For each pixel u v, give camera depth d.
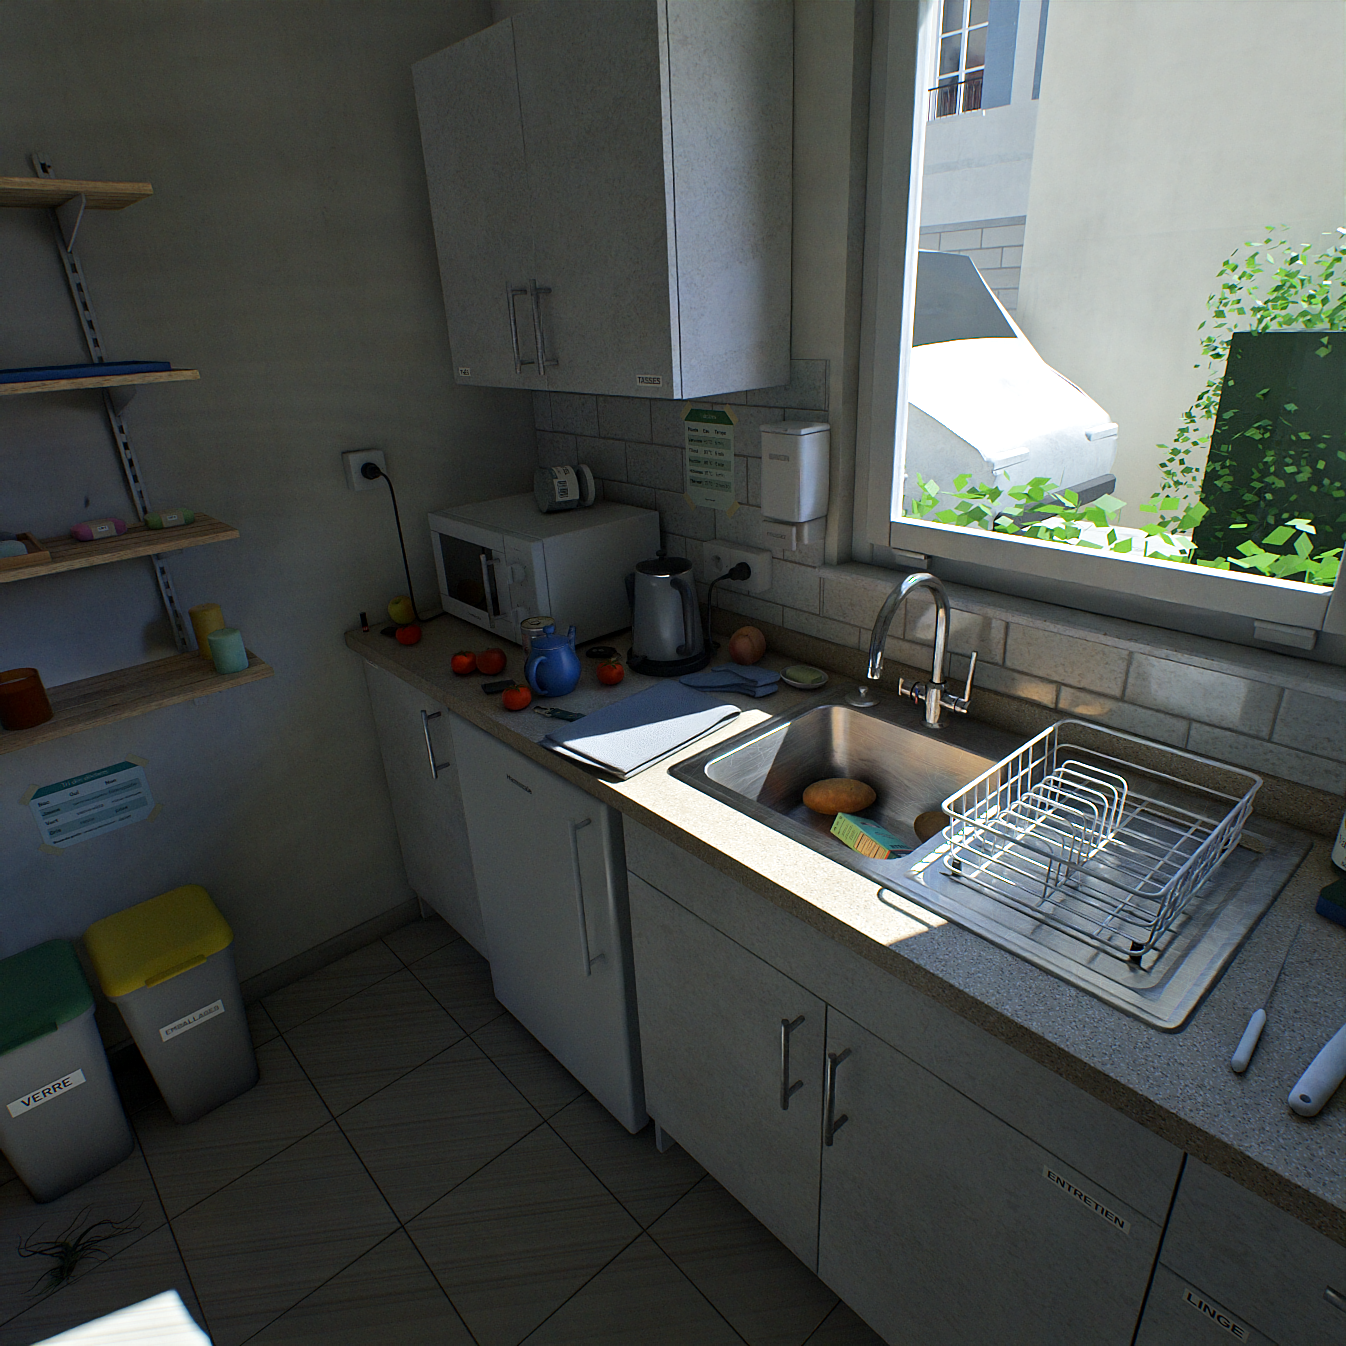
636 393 1.530
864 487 1.649
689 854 1.328
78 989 1.669
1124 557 1.315
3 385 1.357
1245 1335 0.849
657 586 1.733
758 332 1.552
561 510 2.048
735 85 1.373
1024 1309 1.075
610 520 1.930
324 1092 1.952
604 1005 1.678
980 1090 1.018
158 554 1.776
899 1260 1.239
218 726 1.982
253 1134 1.860
